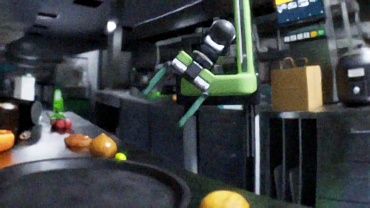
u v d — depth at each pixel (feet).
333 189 3.181
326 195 3.231
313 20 5.101
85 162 1.518
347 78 3.821
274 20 7.027
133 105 9.172
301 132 4.022
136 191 1.198
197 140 4.293
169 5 16.772
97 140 1.757
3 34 3.478
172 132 7.125
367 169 2.874
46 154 1.673
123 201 1.056
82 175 1.349
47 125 2.797
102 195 1.099
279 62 7.893
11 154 1.485
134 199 1.092
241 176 4.716
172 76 25.176
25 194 0.924
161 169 1.445
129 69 19.548
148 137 8.011
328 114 3.625
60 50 31.292
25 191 0.956
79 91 18.859
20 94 3.380
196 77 1.986
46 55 29.870
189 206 1.050
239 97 4.035
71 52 32.223
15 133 2.118
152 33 19.941
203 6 15.619
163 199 1.112
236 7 4.278
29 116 2.640
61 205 0.907
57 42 31.303
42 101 27.830
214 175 5.298
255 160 3.718
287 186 3.979
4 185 0.947
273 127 4.666
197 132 4.349
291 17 5.547
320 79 4.438
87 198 1.036
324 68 4.908
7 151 1.527
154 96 9.946
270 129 4.590
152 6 16.942
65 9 17.428
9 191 0.902
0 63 18.347
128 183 1.307
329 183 3.276
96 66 17.952
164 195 1.163
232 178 4.880
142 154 1.990
